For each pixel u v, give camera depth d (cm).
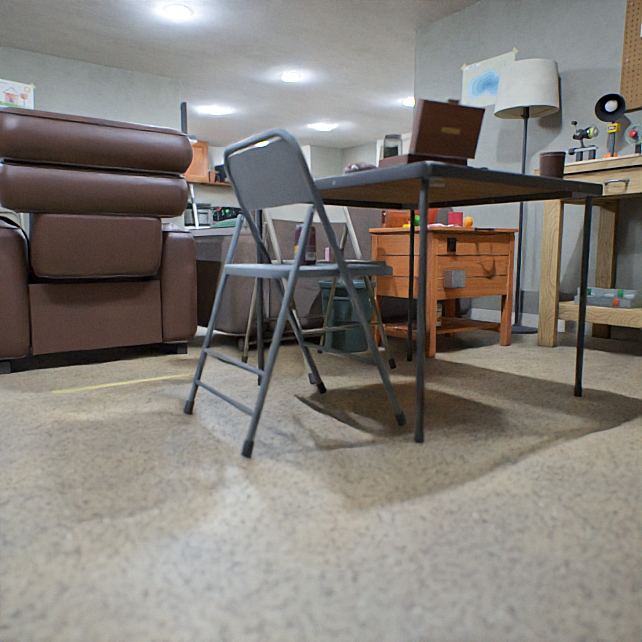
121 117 531.8
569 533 102.4
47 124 211.9
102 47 473.5
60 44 468.0
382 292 290.0
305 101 639.6
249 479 125.7
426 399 192.8
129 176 235.0
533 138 359.6
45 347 238.2
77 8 398.5
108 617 79.2
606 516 109.1
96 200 229.2
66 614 79.9
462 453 141.9
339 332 277.7
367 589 85.3
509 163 374.8
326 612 80.0
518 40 363.9
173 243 263.4
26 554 95.6
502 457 139.3
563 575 89.4
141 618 78.9
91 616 79.4
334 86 581.3
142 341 261.3
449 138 150.2
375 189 192.0
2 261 224.4
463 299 363.9
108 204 232.5
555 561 93.3
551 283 292.7
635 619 79.2
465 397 195.6
